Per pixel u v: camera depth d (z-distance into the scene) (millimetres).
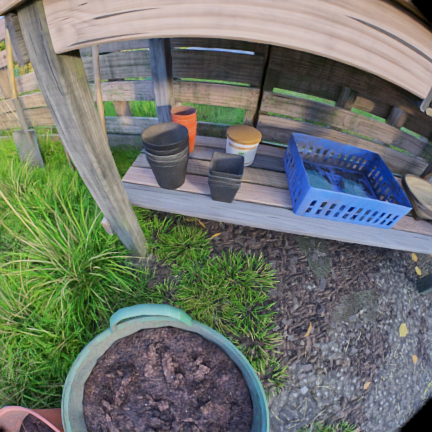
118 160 1065
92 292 603
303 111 740
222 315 609
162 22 166
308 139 646
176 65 697
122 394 282
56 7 143
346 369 465
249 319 600
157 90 672
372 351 487
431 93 132
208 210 559
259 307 625
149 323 361
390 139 696
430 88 129
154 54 564
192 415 269
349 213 504
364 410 355
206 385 303
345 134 761
